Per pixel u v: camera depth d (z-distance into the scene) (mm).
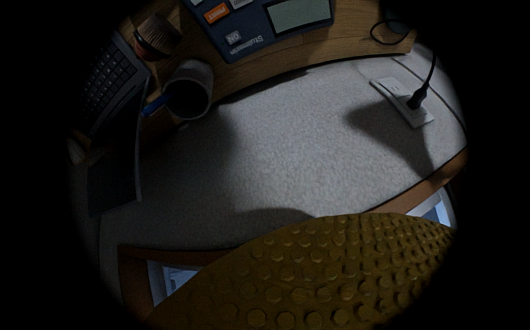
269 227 137
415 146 111
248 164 177
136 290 172
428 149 101
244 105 233
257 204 152
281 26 112
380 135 135
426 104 119
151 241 178
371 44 164
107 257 215
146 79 136
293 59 201
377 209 100
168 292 236
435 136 100
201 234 156
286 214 137
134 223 214
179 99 175
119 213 260
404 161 112
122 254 195
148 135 263
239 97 250
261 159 174
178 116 163
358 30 141
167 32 85
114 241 225
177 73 121
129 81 132
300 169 153
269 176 161
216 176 186
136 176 107
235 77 215
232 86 231
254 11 91
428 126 109
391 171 115
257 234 137
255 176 167
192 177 201
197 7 72
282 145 173
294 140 171
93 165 144
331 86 192
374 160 127
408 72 153
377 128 139
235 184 171
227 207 161
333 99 179
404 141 119
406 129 123
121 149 120
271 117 199
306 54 194
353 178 129
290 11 94
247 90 253
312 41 170
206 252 135
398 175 110
